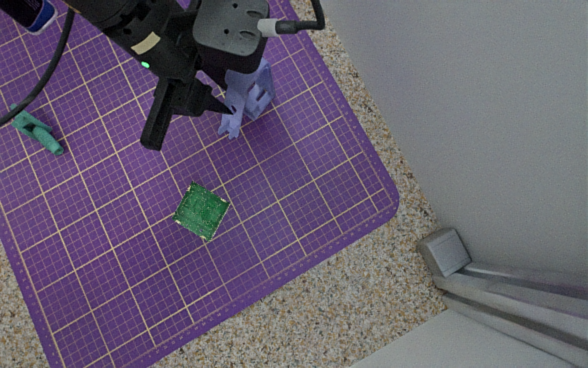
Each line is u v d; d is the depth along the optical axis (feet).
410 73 1.009
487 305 0.988
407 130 1.201
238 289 1.252
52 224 1.290
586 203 0.630
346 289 1.259
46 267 1.266
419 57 0.928
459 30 0.738
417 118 1.093
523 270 0.883
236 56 0.735
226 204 1.284
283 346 1.230
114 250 1.275
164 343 1.224
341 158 1.325
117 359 1.216
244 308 1.242
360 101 1.369
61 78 1.380
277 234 1.282
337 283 1.262
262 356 1.225
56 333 1.231
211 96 1.048
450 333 1.061
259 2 0.751
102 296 1.250
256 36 0.738
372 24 1.091
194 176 1.316
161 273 1.261
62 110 1.359
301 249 1.273
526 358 0.769
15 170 1.323
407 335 1.212
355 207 1.296
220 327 1.240
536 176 0.718
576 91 0.552
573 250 0.713
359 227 1.284
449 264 1.156
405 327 1.238
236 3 0.747
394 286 1.260
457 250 1.163
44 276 1.261
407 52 0.973
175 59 0.868
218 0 0.746
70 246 1.278
